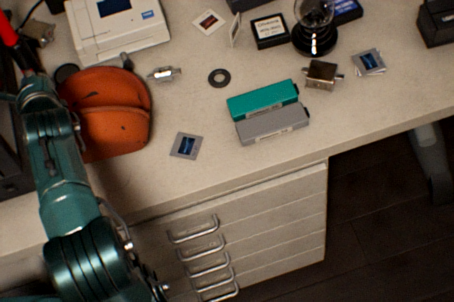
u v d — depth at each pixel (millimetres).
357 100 1265
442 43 1297
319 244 1766
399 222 1968
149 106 1239
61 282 754
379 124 1235
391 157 2071
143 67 1354
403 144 2089
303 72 1288
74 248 765
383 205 1998
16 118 1257
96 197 829
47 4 1416
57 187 806
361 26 1348
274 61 1328
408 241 1937
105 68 1292
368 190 2026
